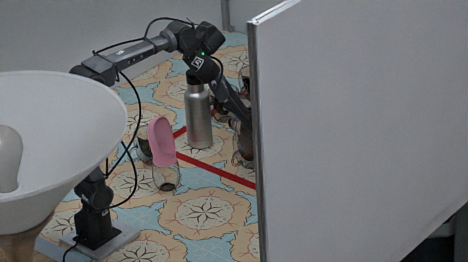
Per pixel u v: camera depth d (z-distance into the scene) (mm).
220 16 3745
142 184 2954
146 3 3448
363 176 2413
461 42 2590
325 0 2110
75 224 2692
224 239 2714
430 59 2497
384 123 2418
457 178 2782
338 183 2339
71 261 2739
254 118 2074
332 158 2292
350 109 2292
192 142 3088
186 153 3080
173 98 3367
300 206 2249
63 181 1296
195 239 2721
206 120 3057
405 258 3821
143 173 3002
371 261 2553
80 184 2668
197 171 2995
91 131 1479
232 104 2726
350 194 2391
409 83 2454
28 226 1421
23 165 1521
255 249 2671
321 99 2197
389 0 2289
